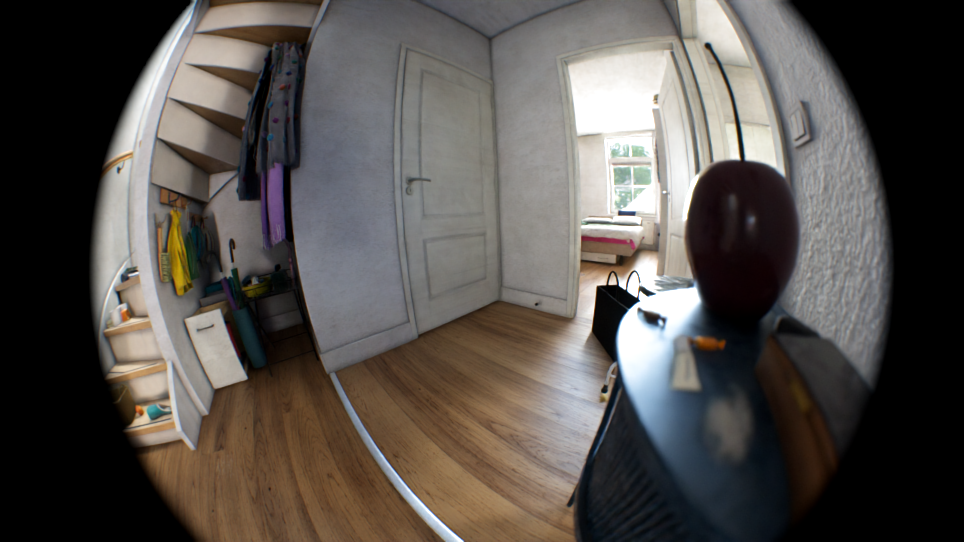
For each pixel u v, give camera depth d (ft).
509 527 1.200
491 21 4.168
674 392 0.458
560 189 5.133
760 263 0.499
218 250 3.121
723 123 2.197
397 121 3.763
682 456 0.265
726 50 2.170
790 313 0.613
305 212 2.892
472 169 5.548
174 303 1.189
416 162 4.331
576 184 4.807
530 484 1.683
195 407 1.013
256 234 4.045
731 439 0.230
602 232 11.124
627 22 2.561
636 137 14.254
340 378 3.301
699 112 2.504
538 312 6.101
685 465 0.241
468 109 5.086
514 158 5.764
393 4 2.596
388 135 3.750
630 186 16.071
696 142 3.020
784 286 0.445
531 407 2.861
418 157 4.356
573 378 3.384
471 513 1.364
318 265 3.198
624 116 11.982
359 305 3.868
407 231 4.458
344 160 3.229
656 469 0.322
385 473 1.720
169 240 1.042
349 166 3.327
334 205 3.269
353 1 1.921
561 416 2.626
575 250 5.195
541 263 5.939
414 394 3.144
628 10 2.348
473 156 5.501
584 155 17.684
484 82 5.285
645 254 14.016
